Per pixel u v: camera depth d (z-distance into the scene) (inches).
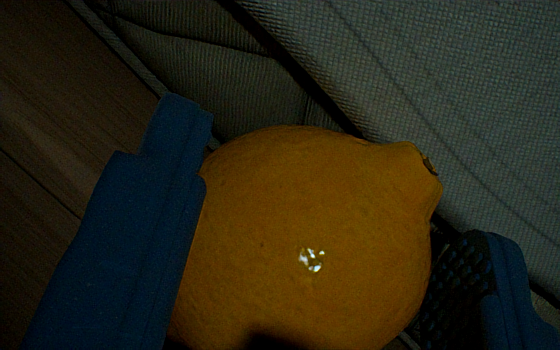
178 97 4.96
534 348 4.52
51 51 6.46
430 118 5.92
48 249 9.28
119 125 6.88
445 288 5.74
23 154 6.11
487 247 5.34
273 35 5.61
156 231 3.87
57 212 8.69
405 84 5.73
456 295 5.51
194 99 6.89
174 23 6.09
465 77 5.58
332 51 5.63
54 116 6.19
